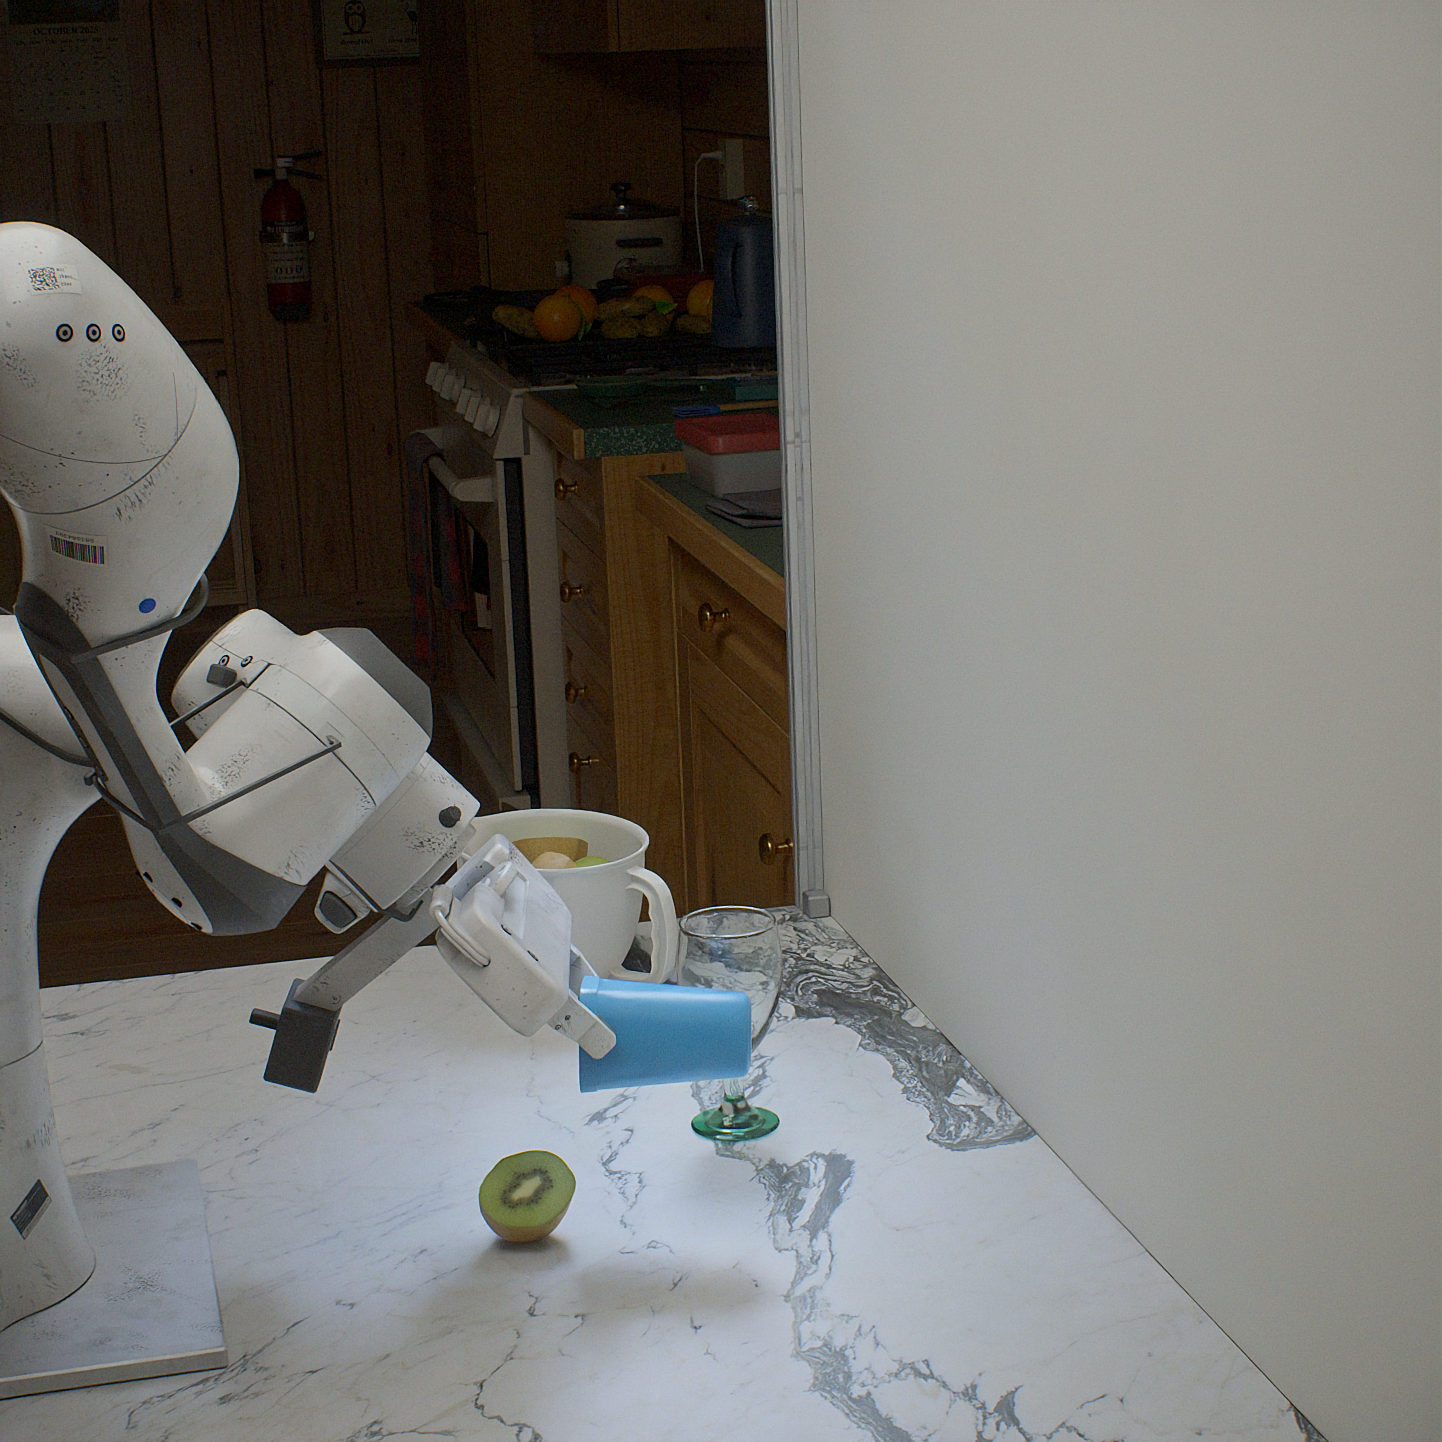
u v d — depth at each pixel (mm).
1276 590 1348
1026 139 1629
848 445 2058
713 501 3082
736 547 2865
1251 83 1323
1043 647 1682
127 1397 1477
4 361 1237
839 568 2113
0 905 1509
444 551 4657
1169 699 1494
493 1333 1534
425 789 1591
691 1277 1594
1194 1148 1519
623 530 3827
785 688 2846
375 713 1489
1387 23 1186
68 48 6689
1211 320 1394
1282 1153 1404
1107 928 1619
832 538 2125
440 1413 1447
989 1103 1834
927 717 1928
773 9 2078
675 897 3964
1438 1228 1243
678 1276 1596
